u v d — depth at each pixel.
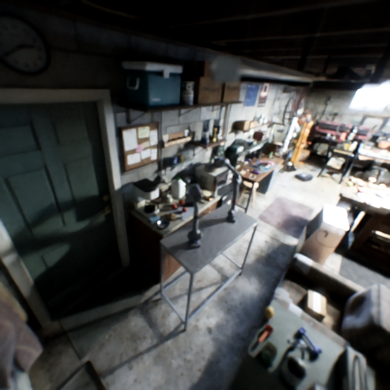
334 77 1.455
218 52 2.356
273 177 4.254
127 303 2.137
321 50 2.206
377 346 1.357
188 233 1.685
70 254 1.915
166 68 1.481
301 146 5.755
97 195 1.898
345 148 4.917
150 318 2.026
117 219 2.136
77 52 1.307
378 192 2.847
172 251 1.658
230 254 2.835
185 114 2.320
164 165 2.379
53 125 1.411
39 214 1.560
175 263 2.318
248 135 3.956
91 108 1.554
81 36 1.289
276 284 2.457
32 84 1.196
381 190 2.982
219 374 1.683
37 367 1.663
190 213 2.159
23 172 1.382
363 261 2.878
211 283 2.415
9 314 0.908
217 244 1.759
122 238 2.272
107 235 2.195
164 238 1.784
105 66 1.464
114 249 2.351
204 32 1.802
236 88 2.309
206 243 1.762
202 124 2.647
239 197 3.953
